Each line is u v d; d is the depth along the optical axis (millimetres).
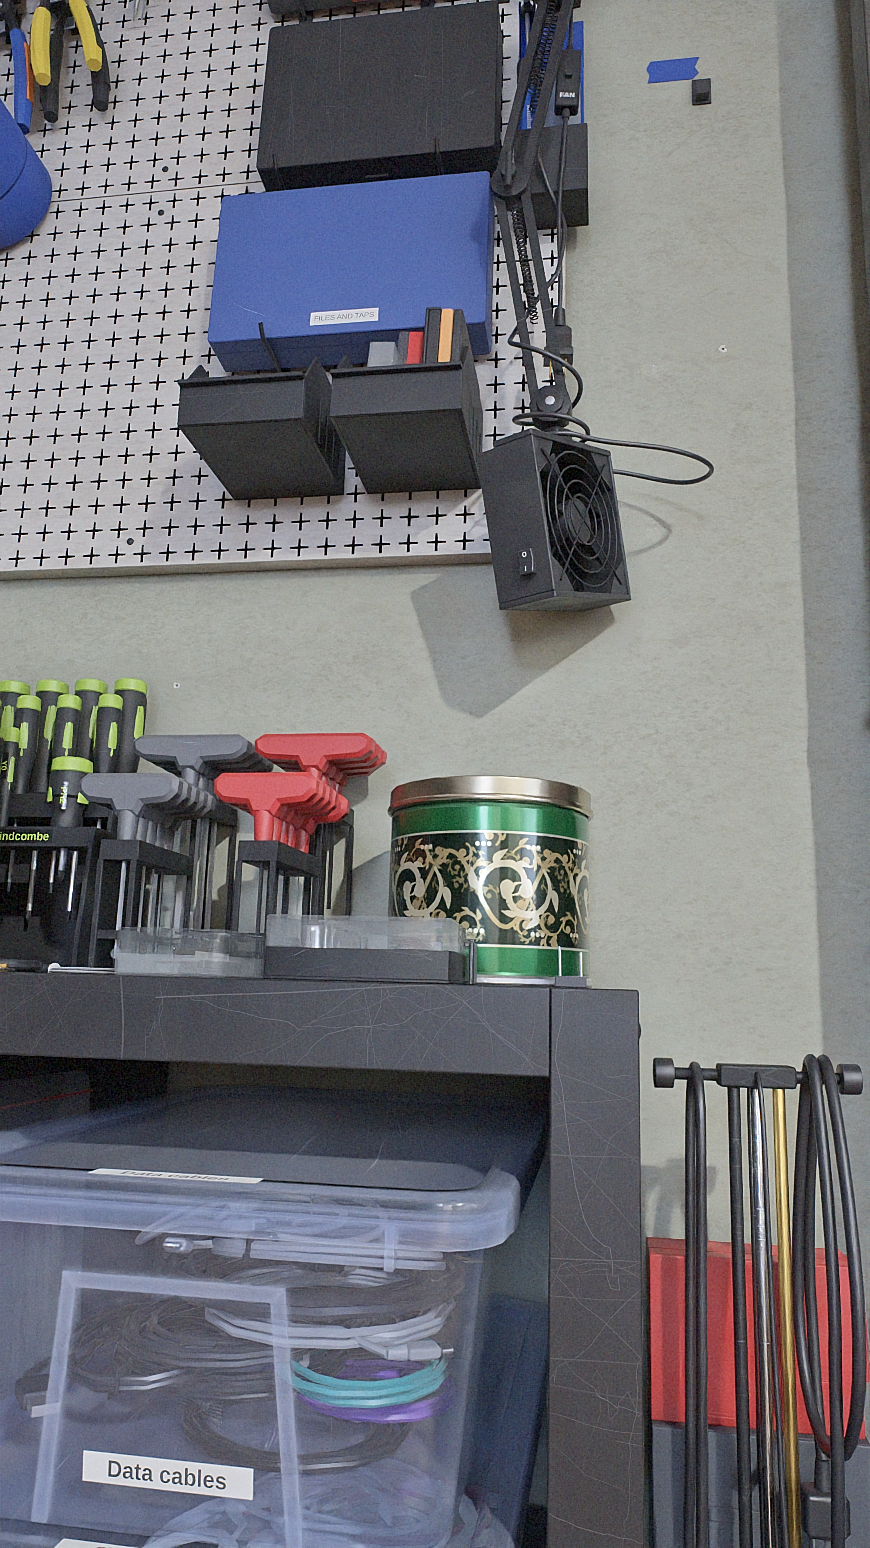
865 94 851
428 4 1030
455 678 911
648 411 934
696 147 981
